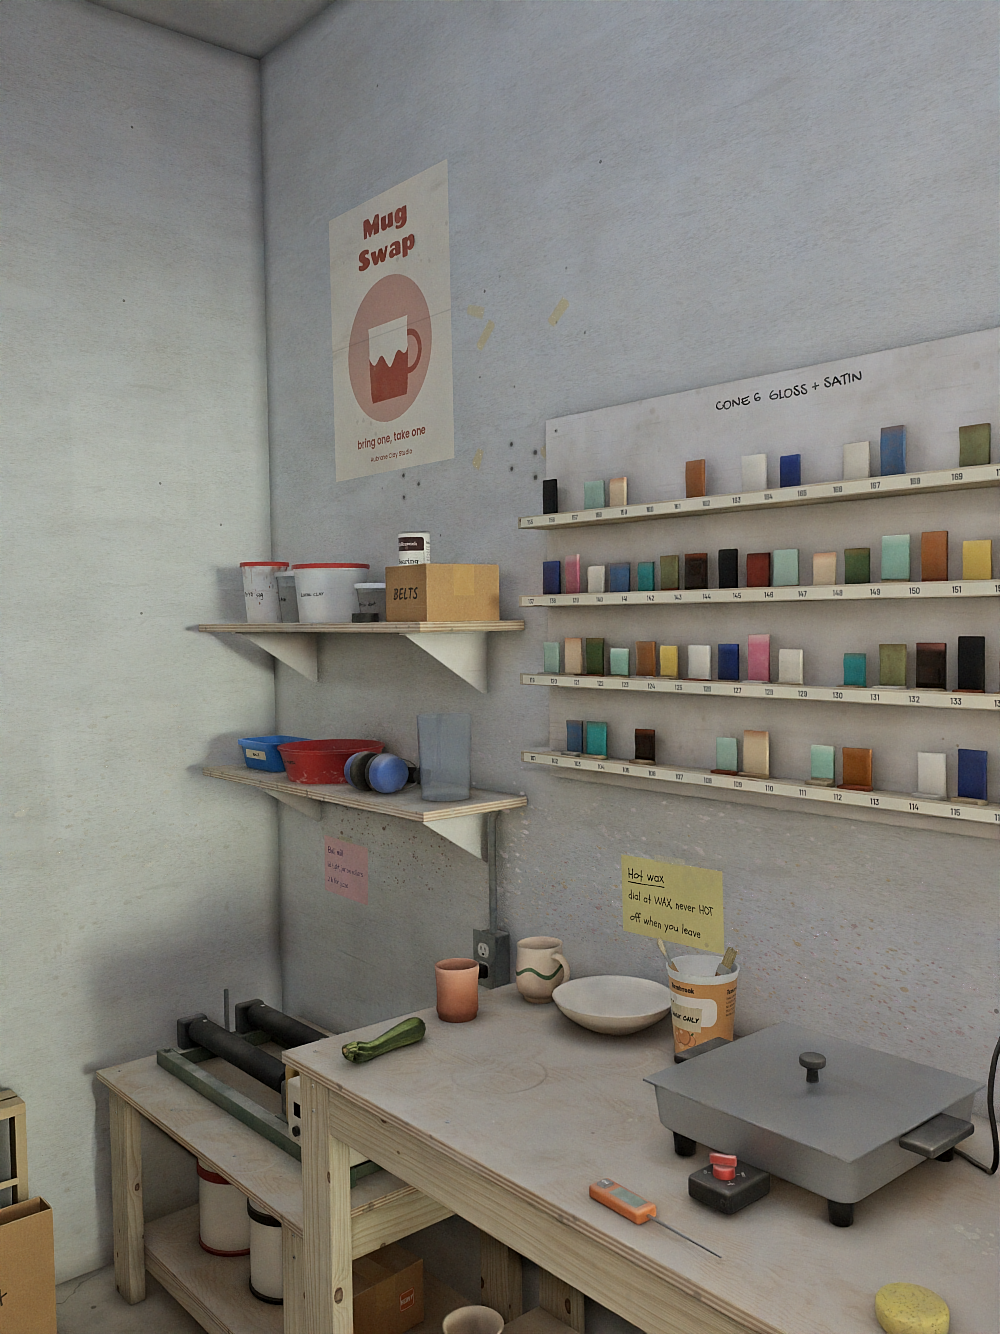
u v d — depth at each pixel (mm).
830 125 1686
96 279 2676
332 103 2685
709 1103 1399
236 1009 2761
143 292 2751
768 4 1759
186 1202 2889
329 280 2728
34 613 2604
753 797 1826
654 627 1970
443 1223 2541
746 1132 1360
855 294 1667
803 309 1735
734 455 1825
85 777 2691
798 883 1786
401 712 2579
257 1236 2390
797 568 1710
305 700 2895
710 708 1884
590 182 2062
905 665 1583
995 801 1524
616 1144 1503
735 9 1806
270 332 2949
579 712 2119
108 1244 2759
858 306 1664
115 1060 2758
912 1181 1394
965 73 1528
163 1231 2664
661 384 1955
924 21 1569
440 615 2144
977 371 1517
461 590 2170
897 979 1663
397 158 2501
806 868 1774
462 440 2372
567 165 2104
